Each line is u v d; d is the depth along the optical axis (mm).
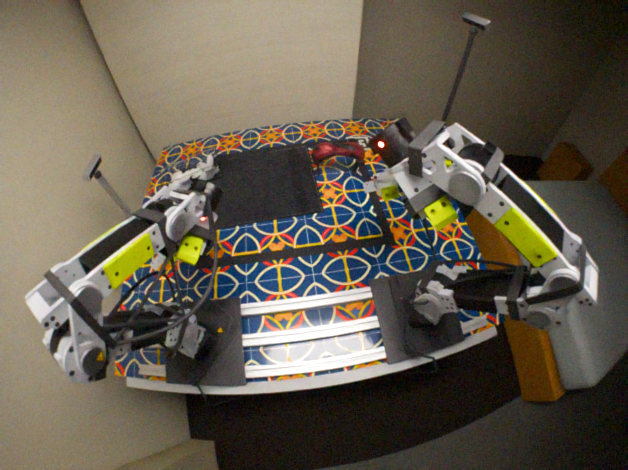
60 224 500
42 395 289
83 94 544
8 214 296
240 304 598
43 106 372
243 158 929
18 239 328
